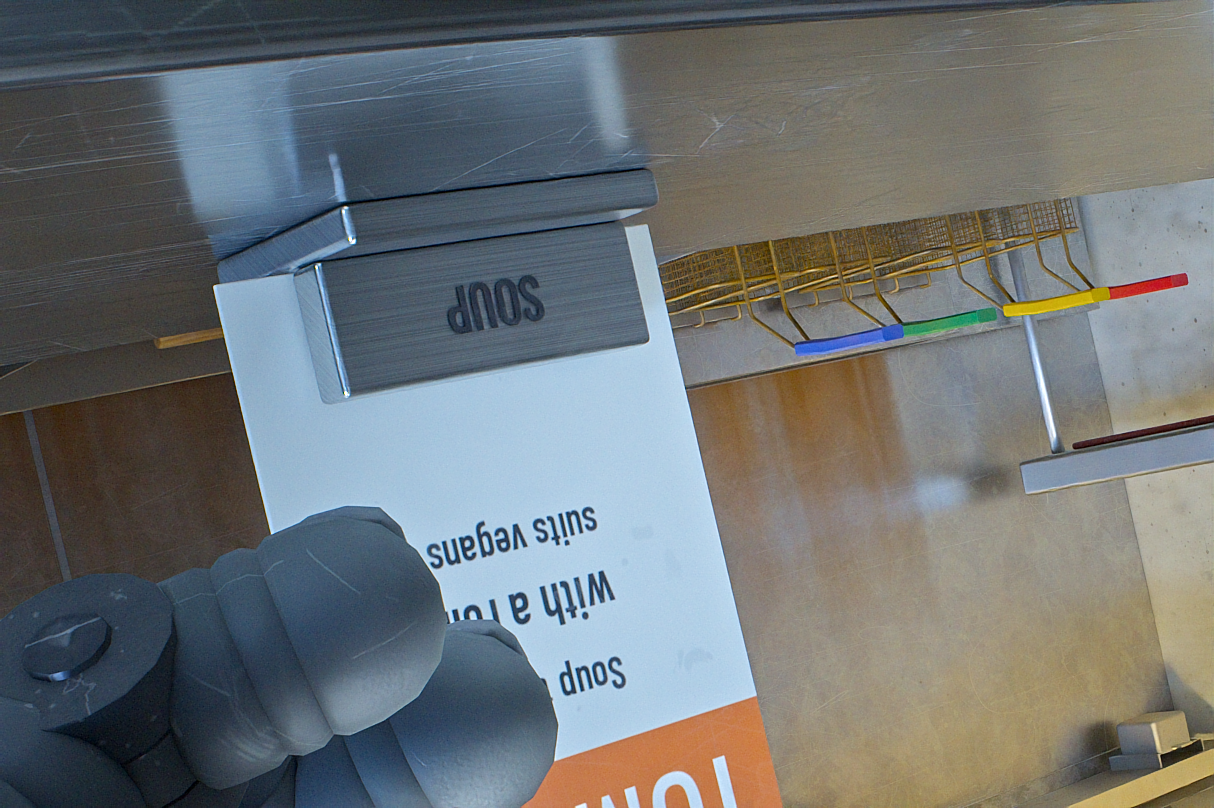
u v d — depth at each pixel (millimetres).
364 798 165
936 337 3851
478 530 466
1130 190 4198
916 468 4021
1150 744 4201
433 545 458
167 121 308
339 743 165
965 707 4062
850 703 3886
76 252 398
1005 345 4186
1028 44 426
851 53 392
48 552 2964
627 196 469
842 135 496
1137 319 4261
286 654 149
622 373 496
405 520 454
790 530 3823
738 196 564
